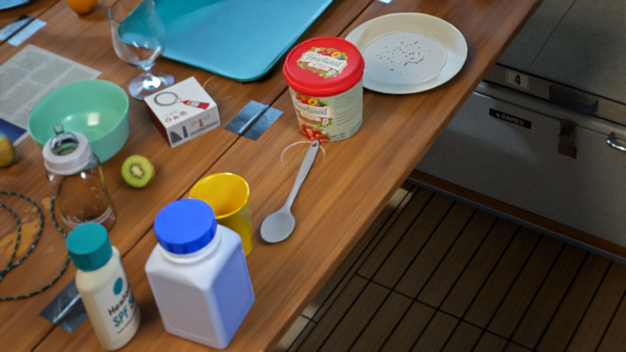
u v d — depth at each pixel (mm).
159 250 1128
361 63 1405
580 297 2132
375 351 2052
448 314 2121
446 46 1591
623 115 1920
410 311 2125
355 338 2078
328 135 1433
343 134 1440
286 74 1397
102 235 1105
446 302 2139
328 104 1390
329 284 2189
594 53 2004
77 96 1475
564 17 2093
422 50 1588
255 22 1668
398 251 2252
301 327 2105
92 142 1365
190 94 1479
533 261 2213
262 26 1659
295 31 1645
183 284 1114
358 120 1451
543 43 2037
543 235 2269
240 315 1199
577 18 2089
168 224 1108
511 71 2000
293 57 1417
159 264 1119
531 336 2062
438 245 2261
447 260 2227
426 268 2212
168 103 1465
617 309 2103
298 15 1678
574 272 2184
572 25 2072
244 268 1186
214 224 1114
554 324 2082
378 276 2201
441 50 1586
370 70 1556
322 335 2087
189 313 1151
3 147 1413
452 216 2325
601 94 1925
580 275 2177
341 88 1375
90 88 1472
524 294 2145
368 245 2270
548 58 2005
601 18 2085
